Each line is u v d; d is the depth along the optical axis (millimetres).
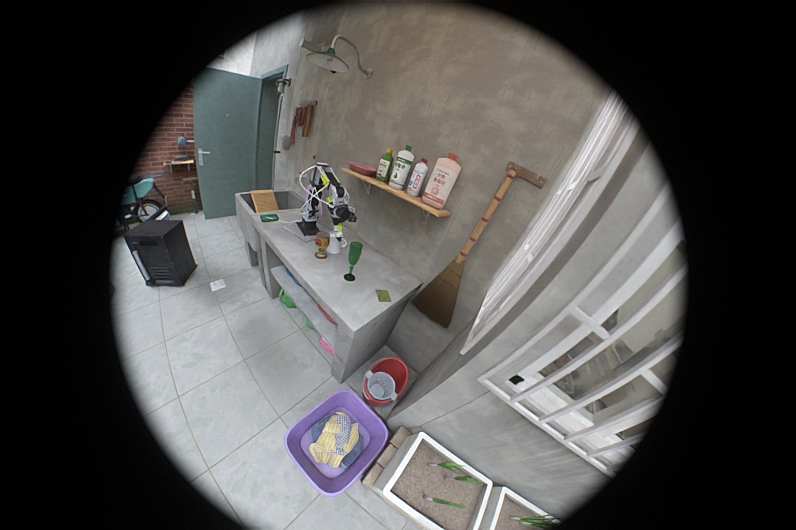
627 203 188
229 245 1833
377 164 1040
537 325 352
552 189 598
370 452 840
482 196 782
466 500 518
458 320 1092
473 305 1001
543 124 518
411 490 523
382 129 930
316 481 621
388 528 603
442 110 717
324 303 770
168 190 1586
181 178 1659
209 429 659
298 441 813
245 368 1018
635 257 202
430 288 1062
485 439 563
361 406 1001
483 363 467
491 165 706
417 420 784
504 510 485
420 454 651
